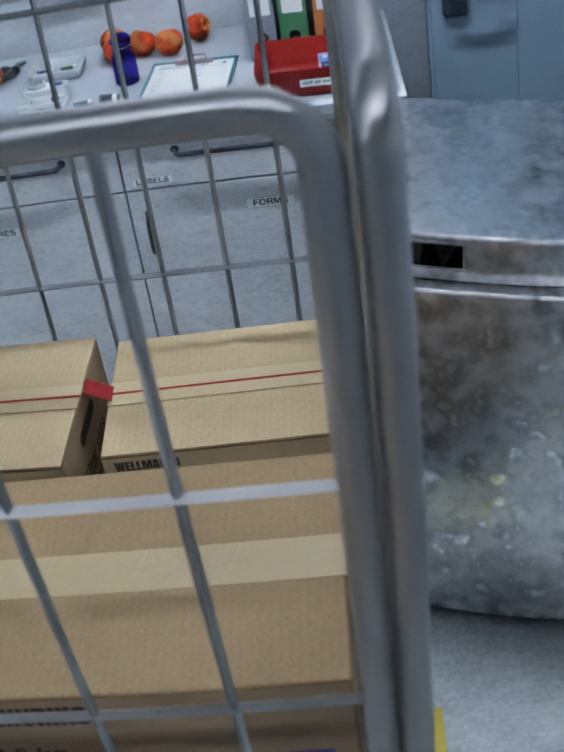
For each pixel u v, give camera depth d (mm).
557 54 2743
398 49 3002
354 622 615
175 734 844
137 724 835
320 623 844
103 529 955
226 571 899
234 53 2756
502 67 2773
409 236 456
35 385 1289
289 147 423
